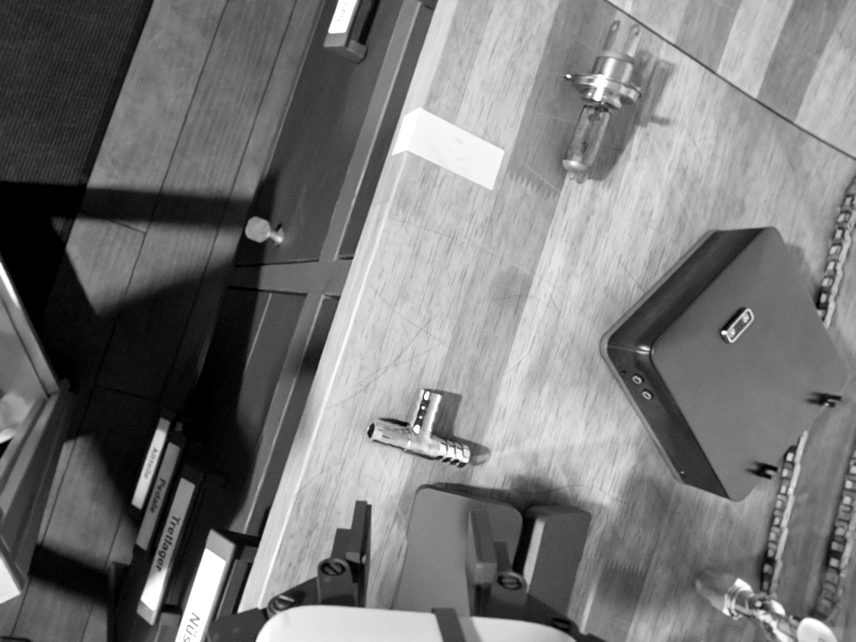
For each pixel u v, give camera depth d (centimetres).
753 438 41.0
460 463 36.7
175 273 112.5
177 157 111.2
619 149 40.8
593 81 36.2
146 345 111.7
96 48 104.8
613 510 43.0
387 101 52.4
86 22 103.9
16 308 91.2
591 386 41.5
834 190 48.5
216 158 113.6
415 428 35.6
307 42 97.3
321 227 58.3
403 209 35.7
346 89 66.0
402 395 36.6
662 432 41.9
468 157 36.9
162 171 110.5
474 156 37.1
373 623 19.0
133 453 112.3
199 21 110.8
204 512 64.5
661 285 42.1
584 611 42.8
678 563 45.6
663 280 42.3
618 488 43.0
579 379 41.1
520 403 39.6
